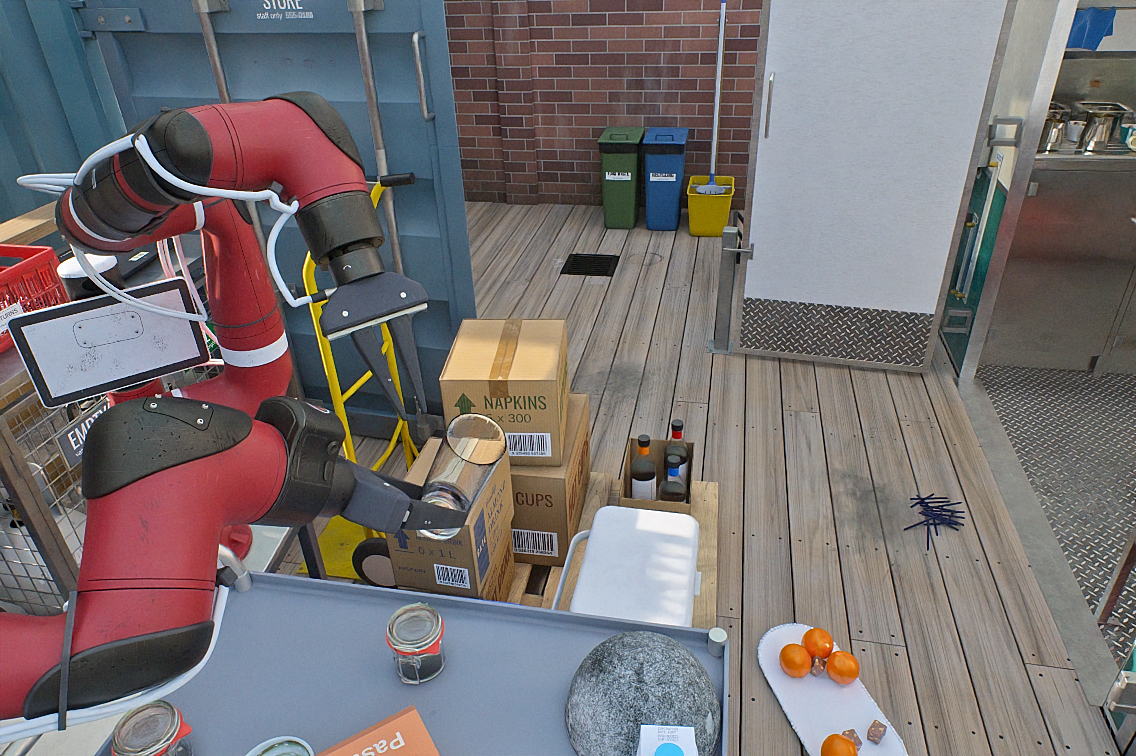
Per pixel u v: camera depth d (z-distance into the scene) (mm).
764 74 2827
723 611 2215
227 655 1097
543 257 4526
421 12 2111
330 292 818
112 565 502
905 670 2024
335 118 816
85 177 863
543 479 2033
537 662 1067
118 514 512
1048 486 2626
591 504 2415
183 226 1098
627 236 4800
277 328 1279
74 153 2662
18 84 2543
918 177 2851
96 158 772
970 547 2396
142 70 2483
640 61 4754
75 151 2659
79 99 2518
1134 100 3154
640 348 3551
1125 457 2744
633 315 3840
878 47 2678
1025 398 3086
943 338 3511
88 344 1226
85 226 926
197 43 2377
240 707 1023
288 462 614
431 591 1828
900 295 3091
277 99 796
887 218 2956
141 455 519
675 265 4355
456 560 1755
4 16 2429
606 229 4892
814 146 2902
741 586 2296
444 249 2479
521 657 1075
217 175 747
